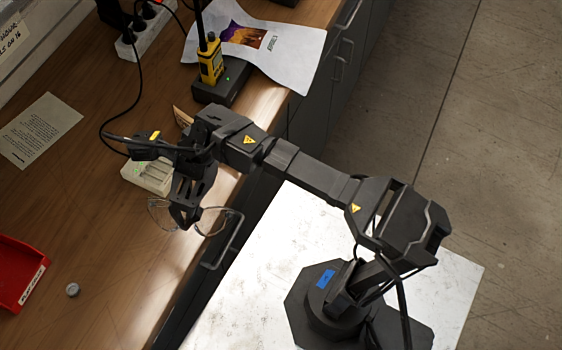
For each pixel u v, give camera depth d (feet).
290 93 4.112
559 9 8.844
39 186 3.624
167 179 3.540
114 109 3.974
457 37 8.511
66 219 3.490
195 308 4.032
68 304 3.189
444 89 7.939
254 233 3.820
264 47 4.087
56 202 3.558
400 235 2.205
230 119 2.460
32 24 3.973
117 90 4.072
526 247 6.587
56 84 4.107
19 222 3.480
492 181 7.091
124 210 3.523
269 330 3.454
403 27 8.636
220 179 3.647
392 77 8.069
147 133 2.695
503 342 5.978
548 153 7.325
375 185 2.313
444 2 8.946
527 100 7.821
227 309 3.528
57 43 4.294
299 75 4.147
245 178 3.785
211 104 2.534
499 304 6.208
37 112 3.961
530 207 6.882
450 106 7.768
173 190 2.604
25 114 3.952
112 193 3.592
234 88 3.904
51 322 3.132
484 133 7.509
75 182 3.639
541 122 7.607
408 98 7.851
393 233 2.198
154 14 4.299
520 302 6.220
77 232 3.440
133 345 3.060
